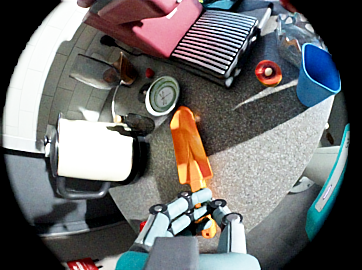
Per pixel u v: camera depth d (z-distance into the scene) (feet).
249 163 0.696
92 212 3.361
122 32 0.648
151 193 1.056
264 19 0.579
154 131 1.108
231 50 0.707
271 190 0.594
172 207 0.323
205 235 0.699
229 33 0.717
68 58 1.004
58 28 0.683
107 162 0.885
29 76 0.720
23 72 0.625
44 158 1.588
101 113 1.706
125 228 4.396
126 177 1.082
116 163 0.941
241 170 0.717
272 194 0.585
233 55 0.653
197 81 0.945
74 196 0.828
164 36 0.798
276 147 0.617
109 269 2.333
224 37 0.687
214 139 0.834
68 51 0.953
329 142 1.869
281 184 0.566
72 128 0.738
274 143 0.627
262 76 0.602
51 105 1.131
